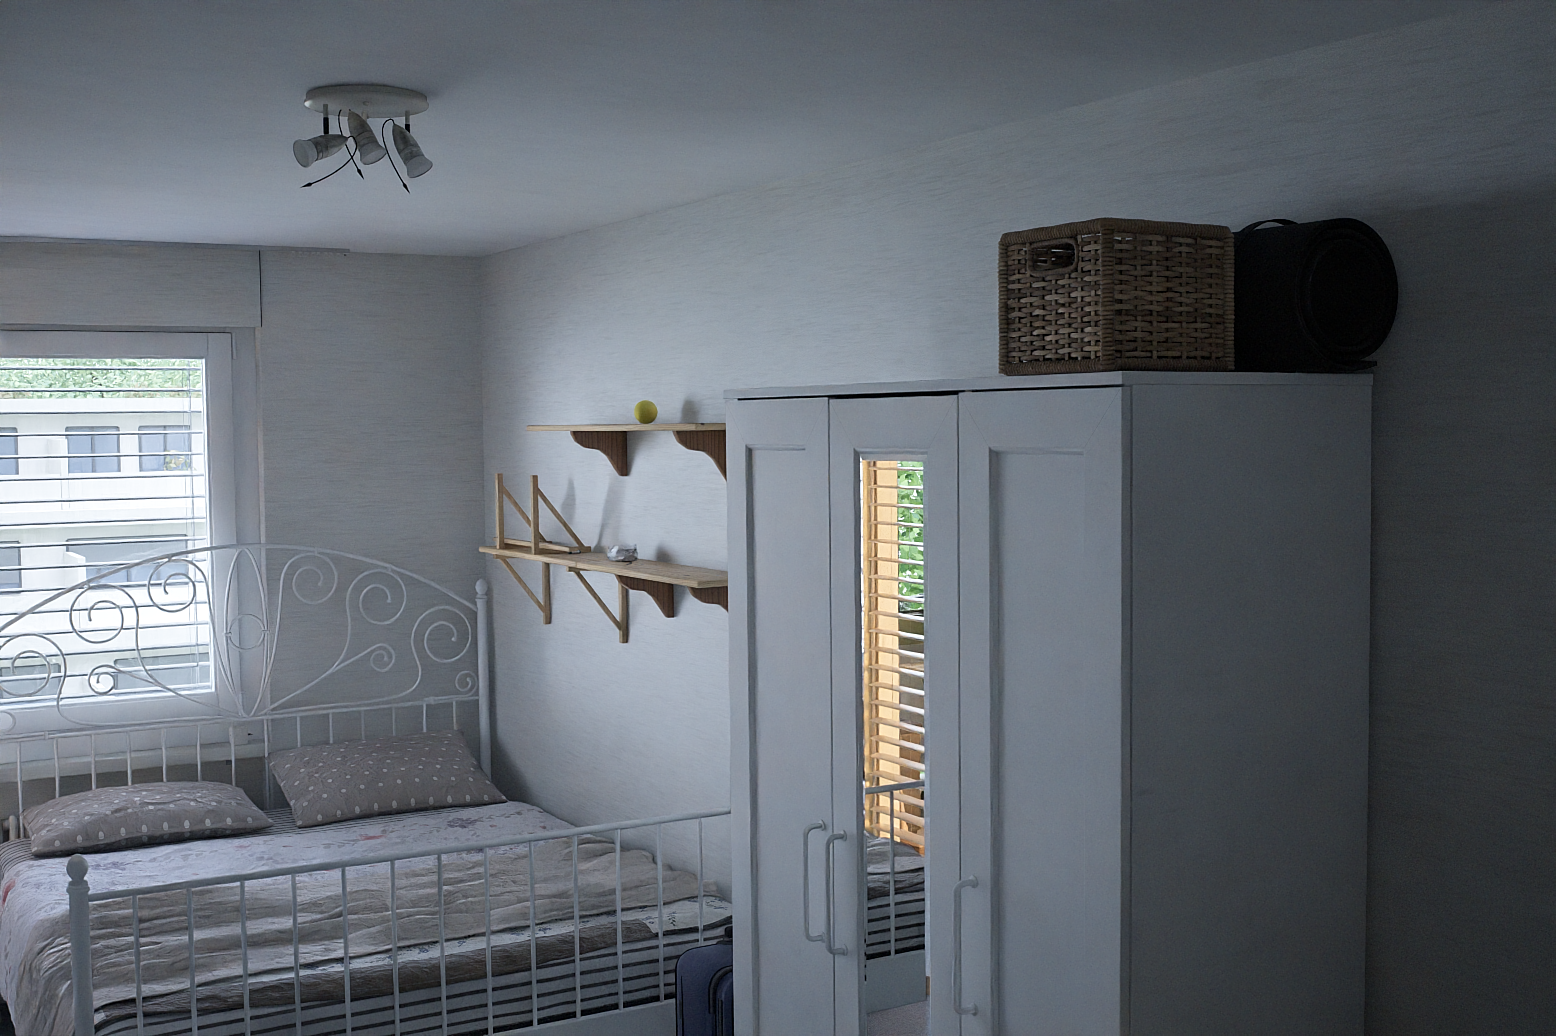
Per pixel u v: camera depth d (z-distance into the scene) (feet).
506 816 17.649
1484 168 8.140
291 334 18.739
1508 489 8.099
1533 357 7.953
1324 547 8.597
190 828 16.860
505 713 19.629
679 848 15.893
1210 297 8.267
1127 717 7.989
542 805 18.767
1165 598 8.068
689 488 15.440
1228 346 8.295
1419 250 8.489
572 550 16.539
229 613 18.634
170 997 12.111
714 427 13.962
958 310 11.839
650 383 16.047
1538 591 7.977
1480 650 8.268
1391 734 8.754
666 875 14.838
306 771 18.188
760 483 10.872
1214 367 8.250
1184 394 8.075
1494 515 8.172
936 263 12.041
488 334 19.642
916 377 12.306
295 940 12.054
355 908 13.922
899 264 12.436
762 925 11.069
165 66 9.162
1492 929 8.259
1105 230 7.874
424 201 14.864
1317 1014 8.724
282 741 18.876
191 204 14.809
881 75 9.693
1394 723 8.735
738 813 11.239
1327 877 8.715
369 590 19.303
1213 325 8.268
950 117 11.060
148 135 11.302
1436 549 8.472
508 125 11.161
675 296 15.537
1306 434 8.498
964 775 9.055
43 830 16.506
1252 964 8.469
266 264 18.568
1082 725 8.251
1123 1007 8.057
